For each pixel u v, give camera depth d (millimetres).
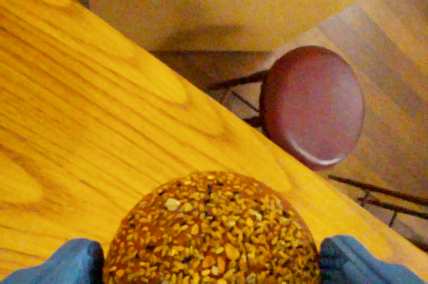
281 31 1247
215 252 92
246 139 298
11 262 225
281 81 682
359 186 1483
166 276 89
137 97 257
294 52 711
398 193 1293
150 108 262
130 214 111
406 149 1939
